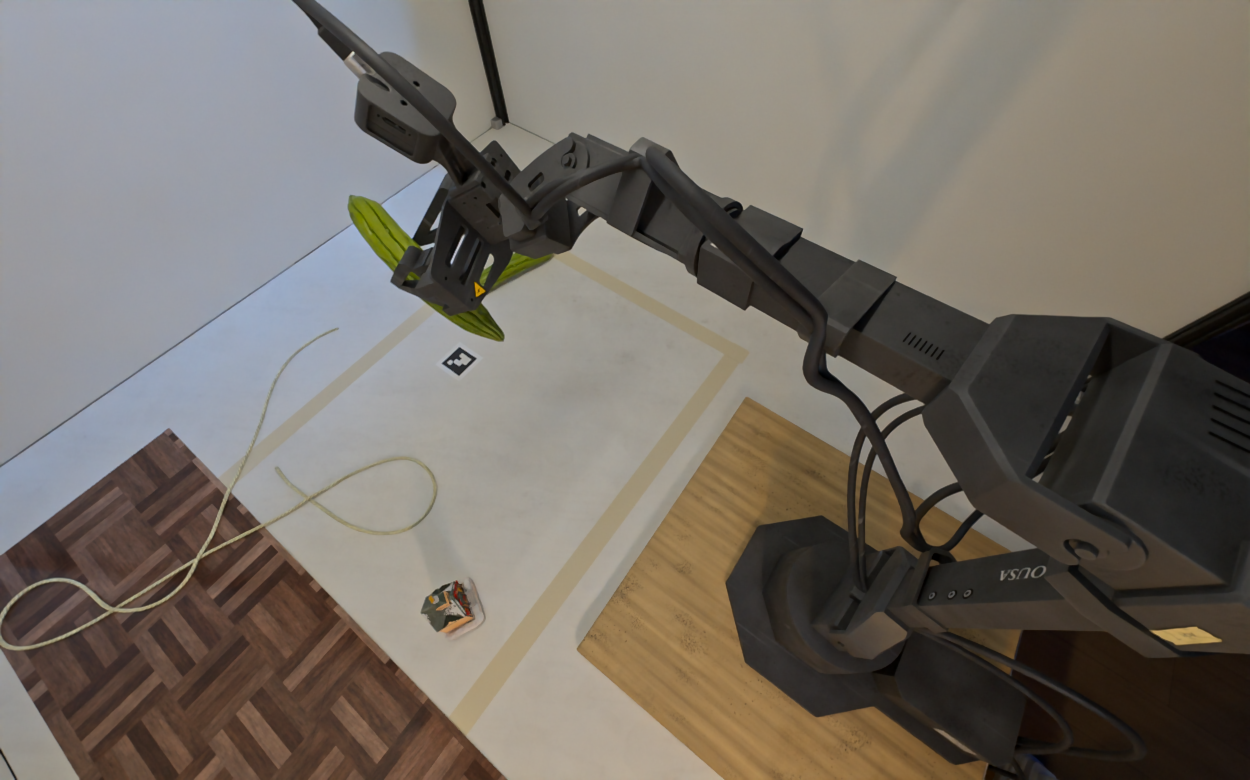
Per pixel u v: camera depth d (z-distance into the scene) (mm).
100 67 522
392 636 532
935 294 717
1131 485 148
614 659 506
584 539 584
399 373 707
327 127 748
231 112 638
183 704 498
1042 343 182
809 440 633
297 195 765
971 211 603
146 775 469
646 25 683
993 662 503
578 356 721
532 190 304
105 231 597
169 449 644
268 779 467
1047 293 620
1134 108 451
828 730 474
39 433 651
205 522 594
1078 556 159
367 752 477
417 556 575
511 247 316
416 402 682
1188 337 544
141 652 522
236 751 478
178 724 490
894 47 528
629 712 496
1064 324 188
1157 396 164
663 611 529
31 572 565
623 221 258
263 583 558
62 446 649
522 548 579
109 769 471
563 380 700
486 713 496
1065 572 173
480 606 539
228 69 612
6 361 585
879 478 606
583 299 778
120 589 555
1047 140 507
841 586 452
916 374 193
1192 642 150
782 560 528
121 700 500
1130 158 478
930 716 436
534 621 539
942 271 684
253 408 678
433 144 272
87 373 660
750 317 758
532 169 286
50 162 529
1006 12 456
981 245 626
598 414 672
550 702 500
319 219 816
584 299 778
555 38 796
